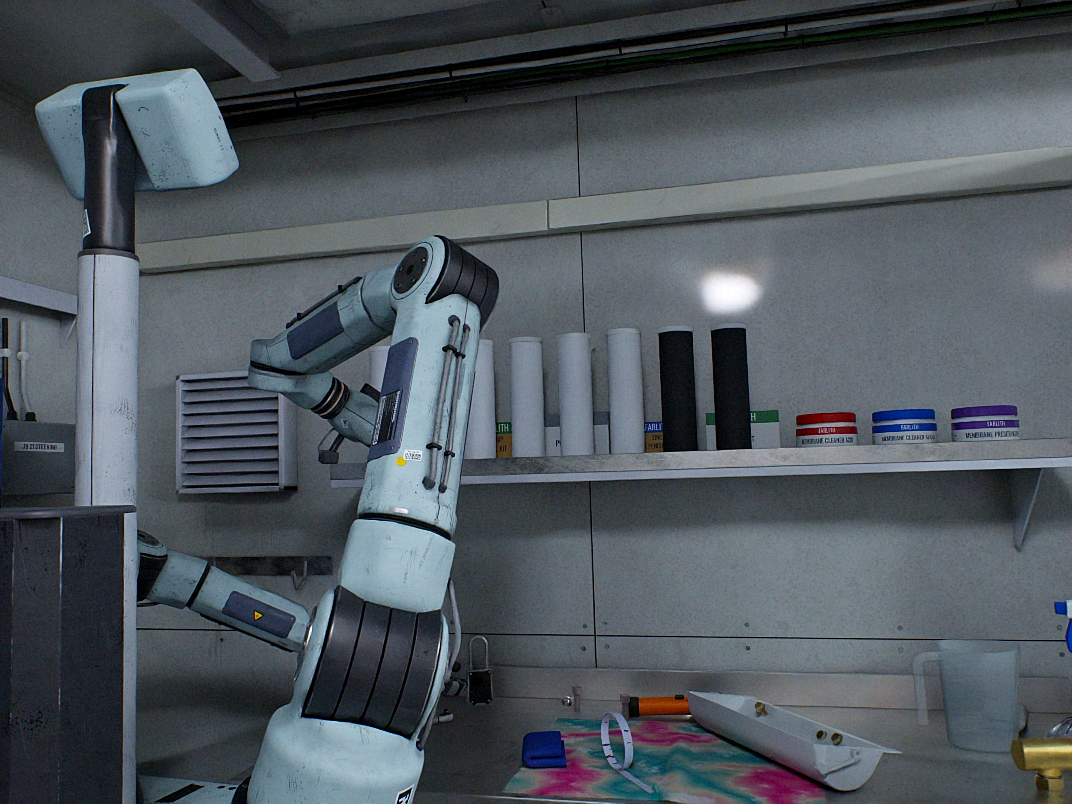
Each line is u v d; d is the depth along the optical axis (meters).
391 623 0.752
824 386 1.655
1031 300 1.581
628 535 1.721
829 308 1.663
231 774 1.885
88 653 0.607
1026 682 1.521
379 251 1.893
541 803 1.186
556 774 1.278
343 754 0.731
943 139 1.637
